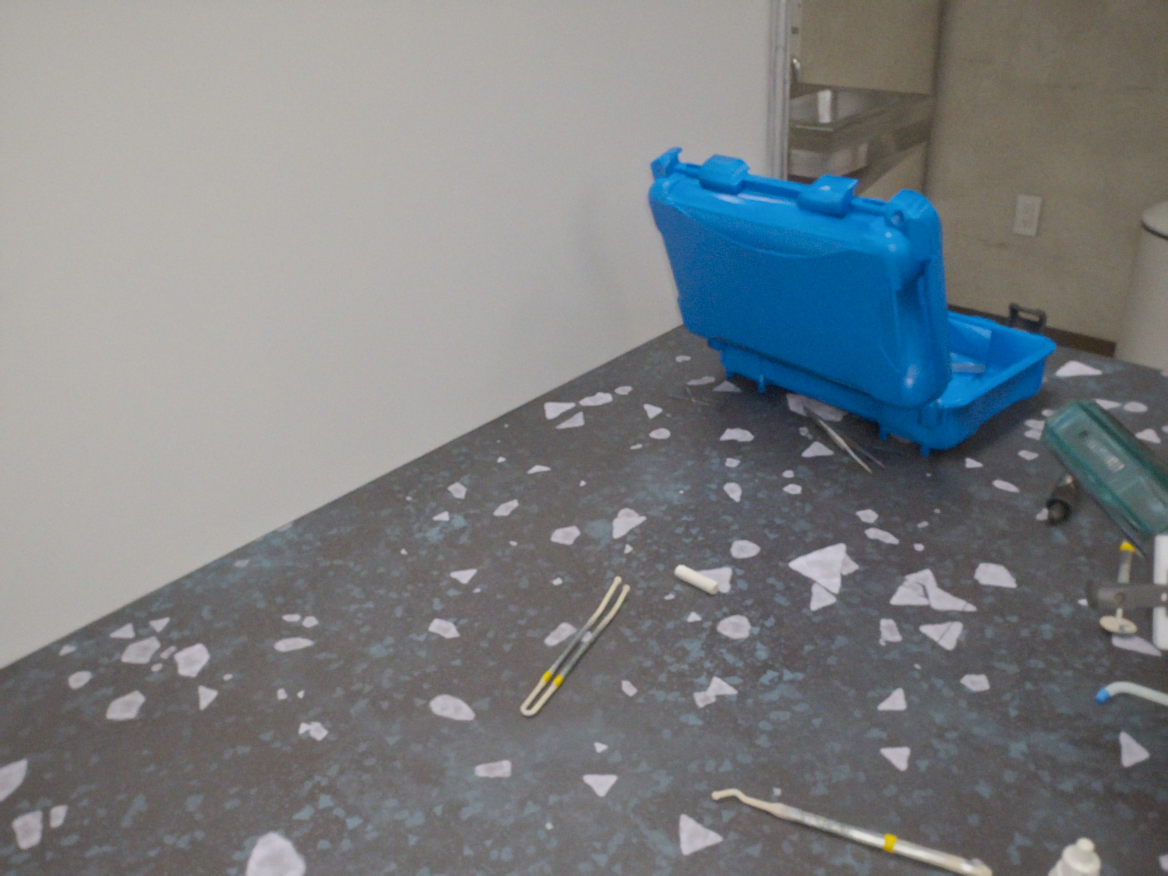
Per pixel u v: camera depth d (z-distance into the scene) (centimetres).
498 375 109.2
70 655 79.5
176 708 73.4
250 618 82.2
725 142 126.5
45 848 63.0
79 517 79.6
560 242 110.2
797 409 108.4
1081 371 112.1
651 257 122.4
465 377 105.7
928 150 299.4
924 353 87.9
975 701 69.1
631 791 64.1
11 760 69.8
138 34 72.3
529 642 77.5
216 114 78.2
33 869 61.6
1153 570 41.8
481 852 60.8
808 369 98.2
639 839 60.9
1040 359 102.3
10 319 71.7
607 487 96.7
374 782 66.1
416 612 81.6
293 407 91.2
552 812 63.1
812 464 98.1
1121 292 275.5
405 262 95.7
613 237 116.3
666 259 124.7
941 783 63.2
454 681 74.1
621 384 116.4
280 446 91.5
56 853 62.6
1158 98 251.4
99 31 70.4
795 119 228.8
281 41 80.3
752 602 80.1
